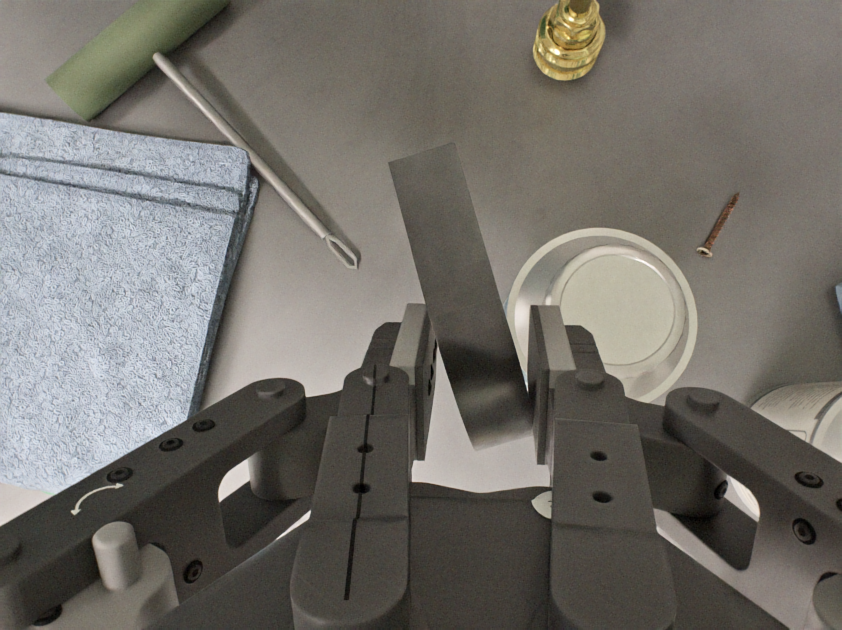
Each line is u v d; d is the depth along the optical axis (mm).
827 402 259
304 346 343
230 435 109
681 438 113
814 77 352
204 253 334
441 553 85
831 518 88
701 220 343
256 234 352
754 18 358
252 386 124
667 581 69
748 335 334
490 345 138
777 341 333
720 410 113
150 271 332
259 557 85
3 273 336
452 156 146
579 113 355
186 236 335
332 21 368
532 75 359
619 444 96
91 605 86
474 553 85
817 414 259
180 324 328
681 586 79
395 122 358
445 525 89
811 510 91
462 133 356
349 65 364
